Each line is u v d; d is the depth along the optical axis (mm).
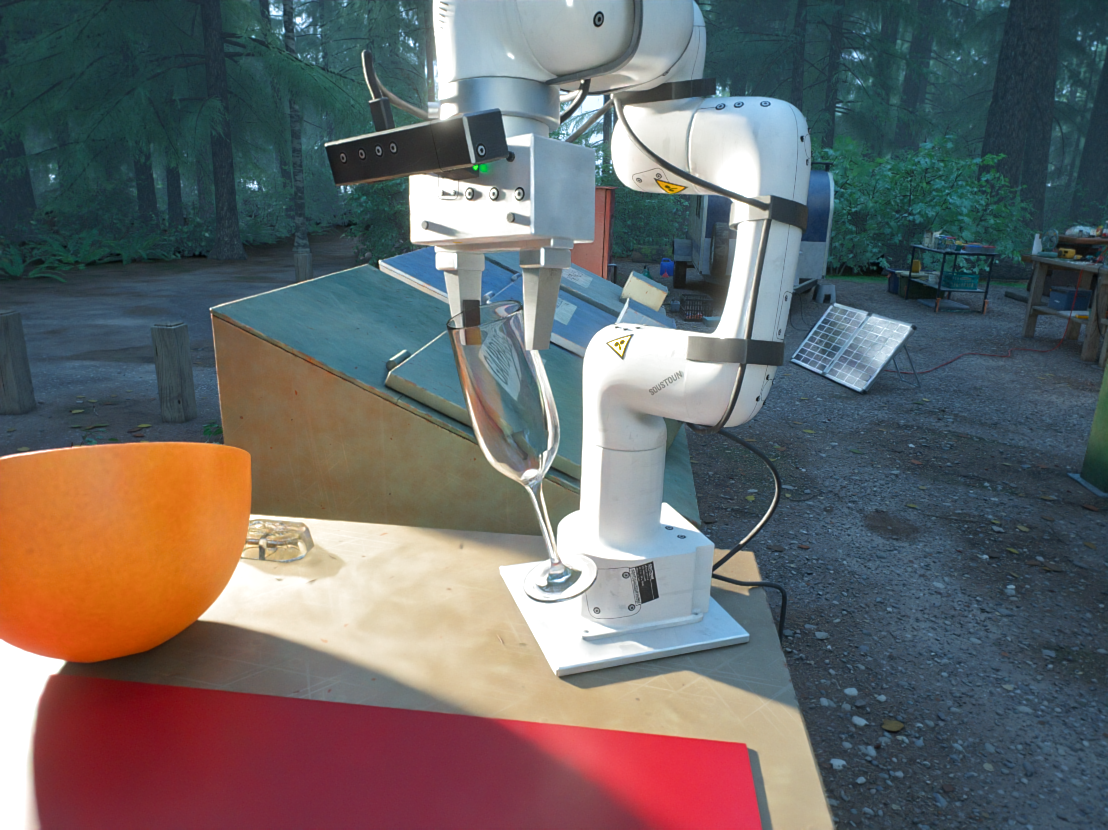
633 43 455
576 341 1746
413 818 517
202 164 16239
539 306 485
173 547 613
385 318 1345
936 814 1765
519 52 455
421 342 1315
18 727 592
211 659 687
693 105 645
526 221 453
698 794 544
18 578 568
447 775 556
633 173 681
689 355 644
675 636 723
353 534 936
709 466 3937
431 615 766
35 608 577
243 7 14111
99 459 583
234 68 13181
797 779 565
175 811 518
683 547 735
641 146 602
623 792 544
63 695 630
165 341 4292
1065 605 2688
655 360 662
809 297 10294
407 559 877
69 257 11347
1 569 567
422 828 510
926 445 4343
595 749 585
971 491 3694
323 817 516
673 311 8741
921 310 9396
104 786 538
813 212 8799
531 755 577
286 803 527
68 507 571
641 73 512
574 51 446
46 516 567
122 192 13363
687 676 680
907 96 25689
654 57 497
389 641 721
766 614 783
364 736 592
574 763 570
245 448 1093
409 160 429
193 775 550
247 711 617
